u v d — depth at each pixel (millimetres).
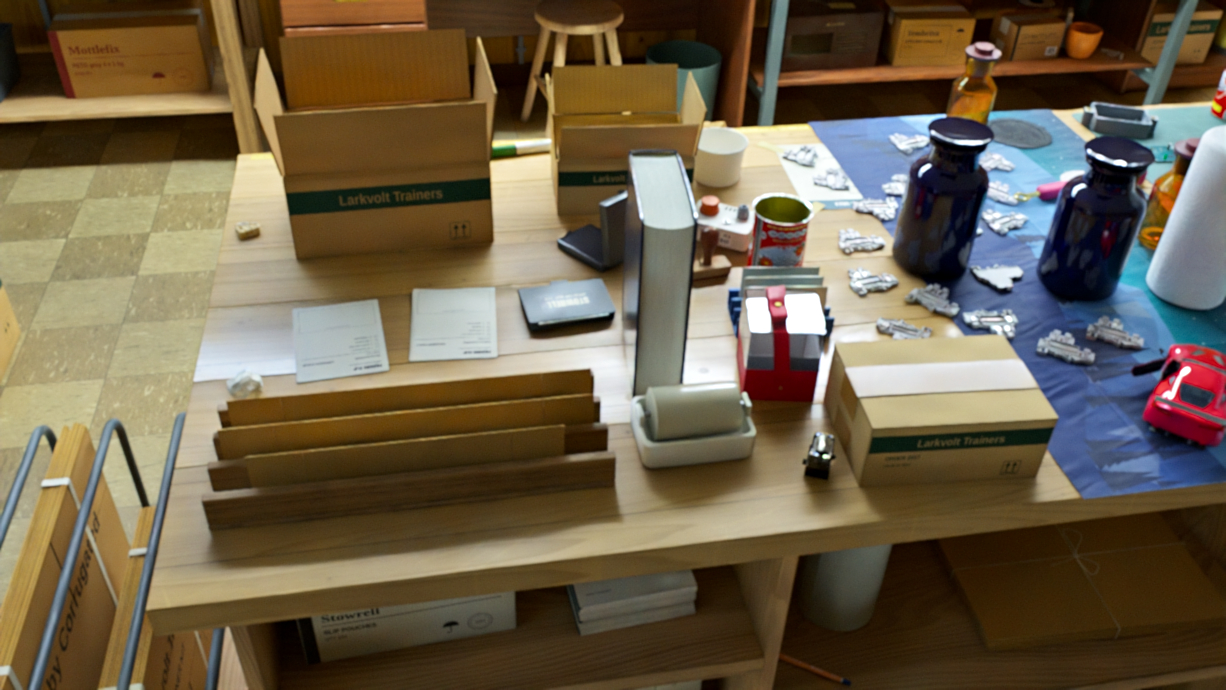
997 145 1788
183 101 3370
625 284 1286
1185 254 1381
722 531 1074
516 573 1036
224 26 3172
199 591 992
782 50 3668
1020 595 1568
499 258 1462
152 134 3652
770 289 1227
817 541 1093
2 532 1554
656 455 1127
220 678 1906
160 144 3596
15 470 2356
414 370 1262
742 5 3440
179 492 1092
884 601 1579
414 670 1258
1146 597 1574
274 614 1007
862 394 1119
